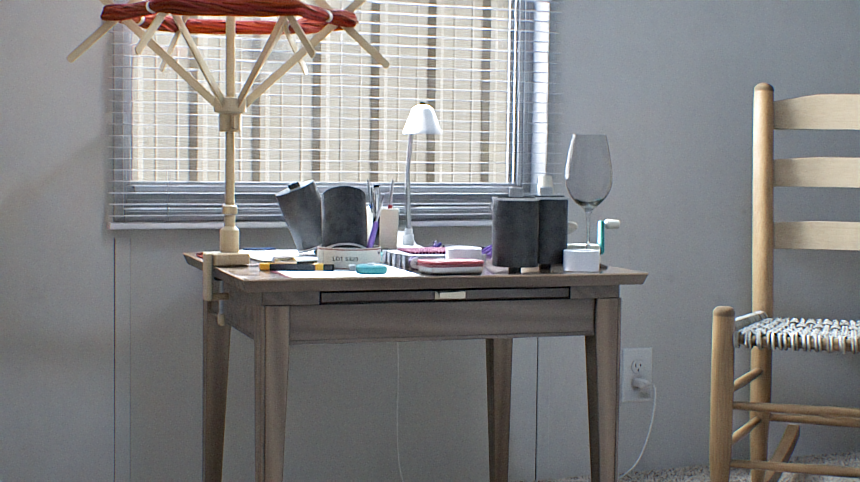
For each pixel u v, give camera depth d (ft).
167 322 8.960
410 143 9.047
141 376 8.914
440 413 9.775
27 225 8.574
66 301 8.696
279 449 7.072
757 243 9.503
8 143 8.500
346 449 9.508
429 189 9.850
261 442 7.039
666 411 10.529
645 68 10.275
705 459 10.698
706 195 10.557
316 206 8.238
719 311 8.553
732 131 10.617
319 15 7.338
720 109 10.561
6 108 8.484
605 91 10.151
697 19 10.430
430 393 9.735
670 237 10.451
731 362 8.566
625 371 10.347
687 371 10.584
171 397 9.000
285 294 7.043
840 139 11.032
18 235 8.557
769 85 9.636
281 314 7.032
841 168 9.546
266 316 7.008
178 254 8.962
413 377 9.676
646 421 10.463
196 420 9.075
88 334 8.763
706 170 10.543
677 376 10.550
